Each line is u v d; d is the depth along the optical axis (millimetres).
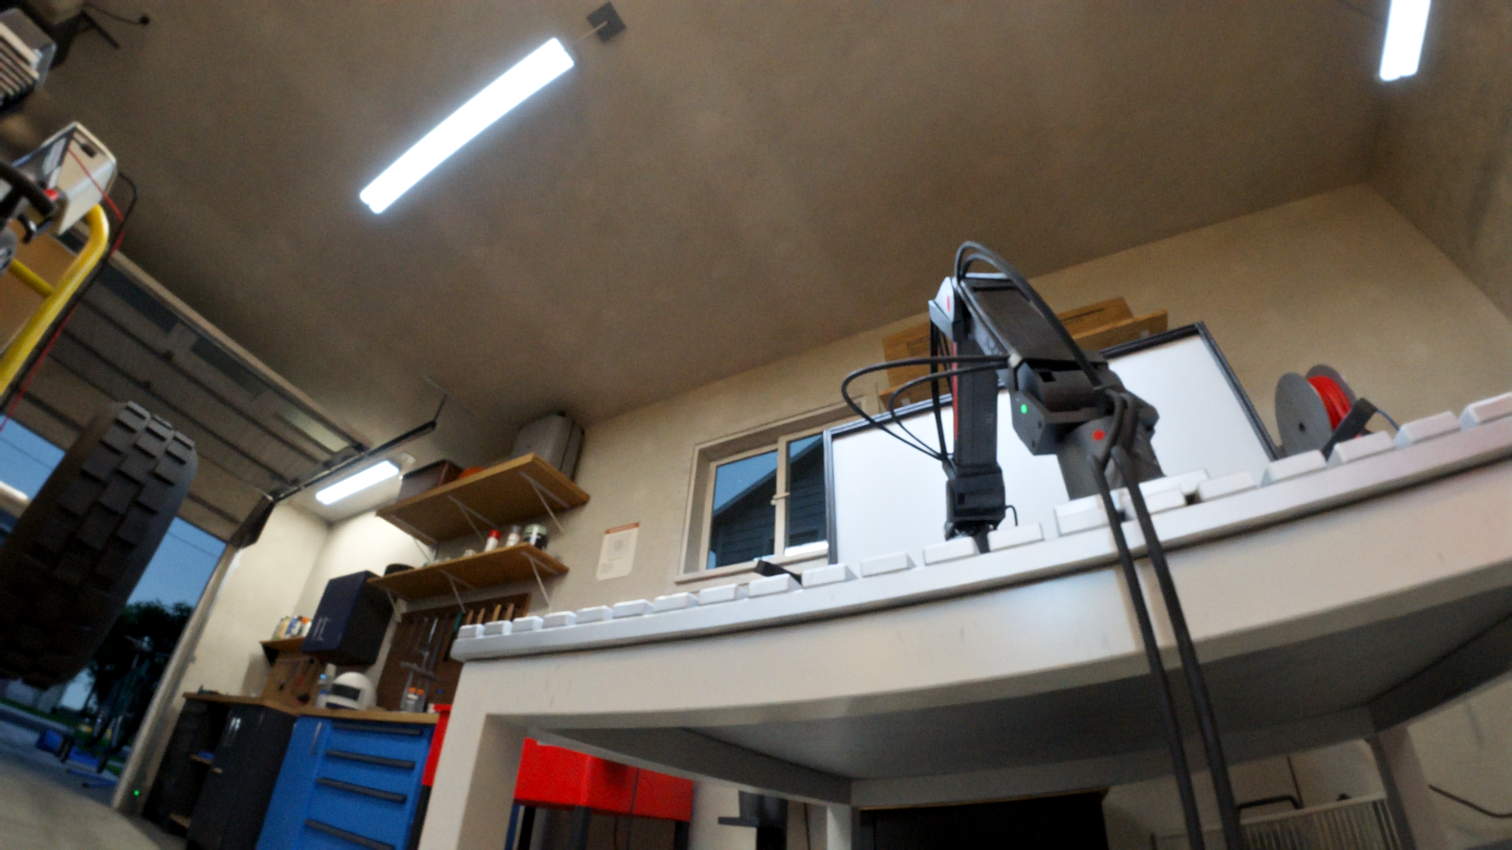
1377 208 1754
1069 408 372
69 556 378
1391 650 437
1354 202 1823
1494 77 1071
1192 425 1122
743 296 2650
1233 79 1650
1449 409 1309
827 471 1538
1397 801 589
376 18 1645
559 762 1496
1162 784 1272
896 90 1864
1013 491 1264
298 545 4422
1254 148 1835
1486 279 1354
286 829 2153
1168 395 1187
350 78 1809
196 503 3610
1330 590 210
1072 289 2320
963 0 1599
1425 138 1432
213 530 3756
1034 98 1831
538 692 414
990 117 1908
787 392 2800
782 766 824
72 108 1729
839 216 2292
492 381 3175
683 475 2801
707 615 368
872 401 2496
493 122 1989
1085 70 1725
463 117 1921
